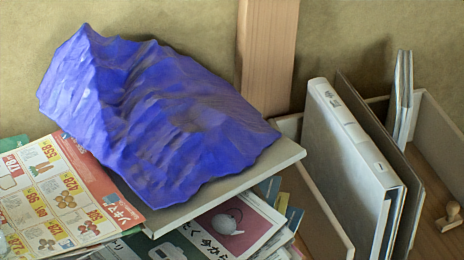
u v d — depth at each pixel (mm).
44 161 1489
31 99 1652
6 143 1563
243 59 1718
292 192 1762
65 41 1552
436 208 1840
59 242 1351
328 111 1668
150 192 1443
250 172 1534
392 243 1660
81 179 1464
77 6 1565
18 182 1456
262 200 1586
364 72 1901
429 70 1965
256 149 1565
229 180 1515
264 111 1819
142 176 1466
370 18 1814
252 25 1675
